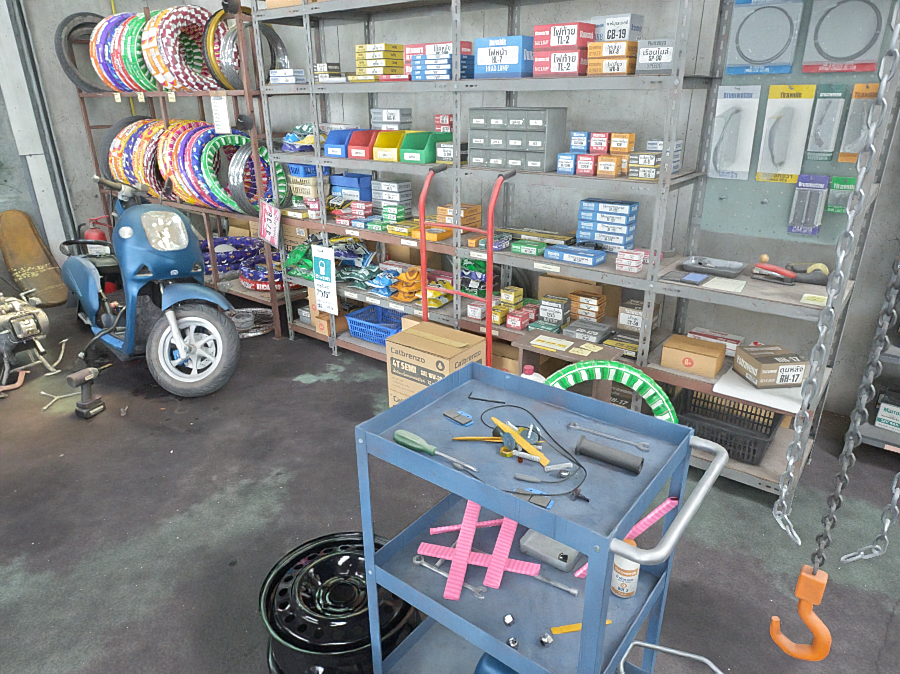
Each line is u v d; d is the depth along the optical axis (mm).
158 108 5019
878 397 2616
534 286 3719
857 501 2265
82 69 4522
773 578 1912
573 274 2434
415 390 2535
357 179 3450
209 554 2036
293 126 4626
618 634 1196
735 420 2533
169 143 3764
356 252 3628
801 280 2177
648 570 1350
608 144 2334
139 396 3112
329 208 3461
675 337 2399
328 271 3319
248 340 3808
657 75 2017
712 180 2414
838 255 747
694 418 2613
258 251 4410
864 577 1912
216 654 1671
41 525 2181
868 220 2146
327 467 2504
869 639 1697
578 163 2309
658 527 2140
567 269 2444
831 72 2075
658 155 2152
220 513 2235
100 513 2241
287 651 1553
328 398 3072
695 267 2305
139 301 3084
